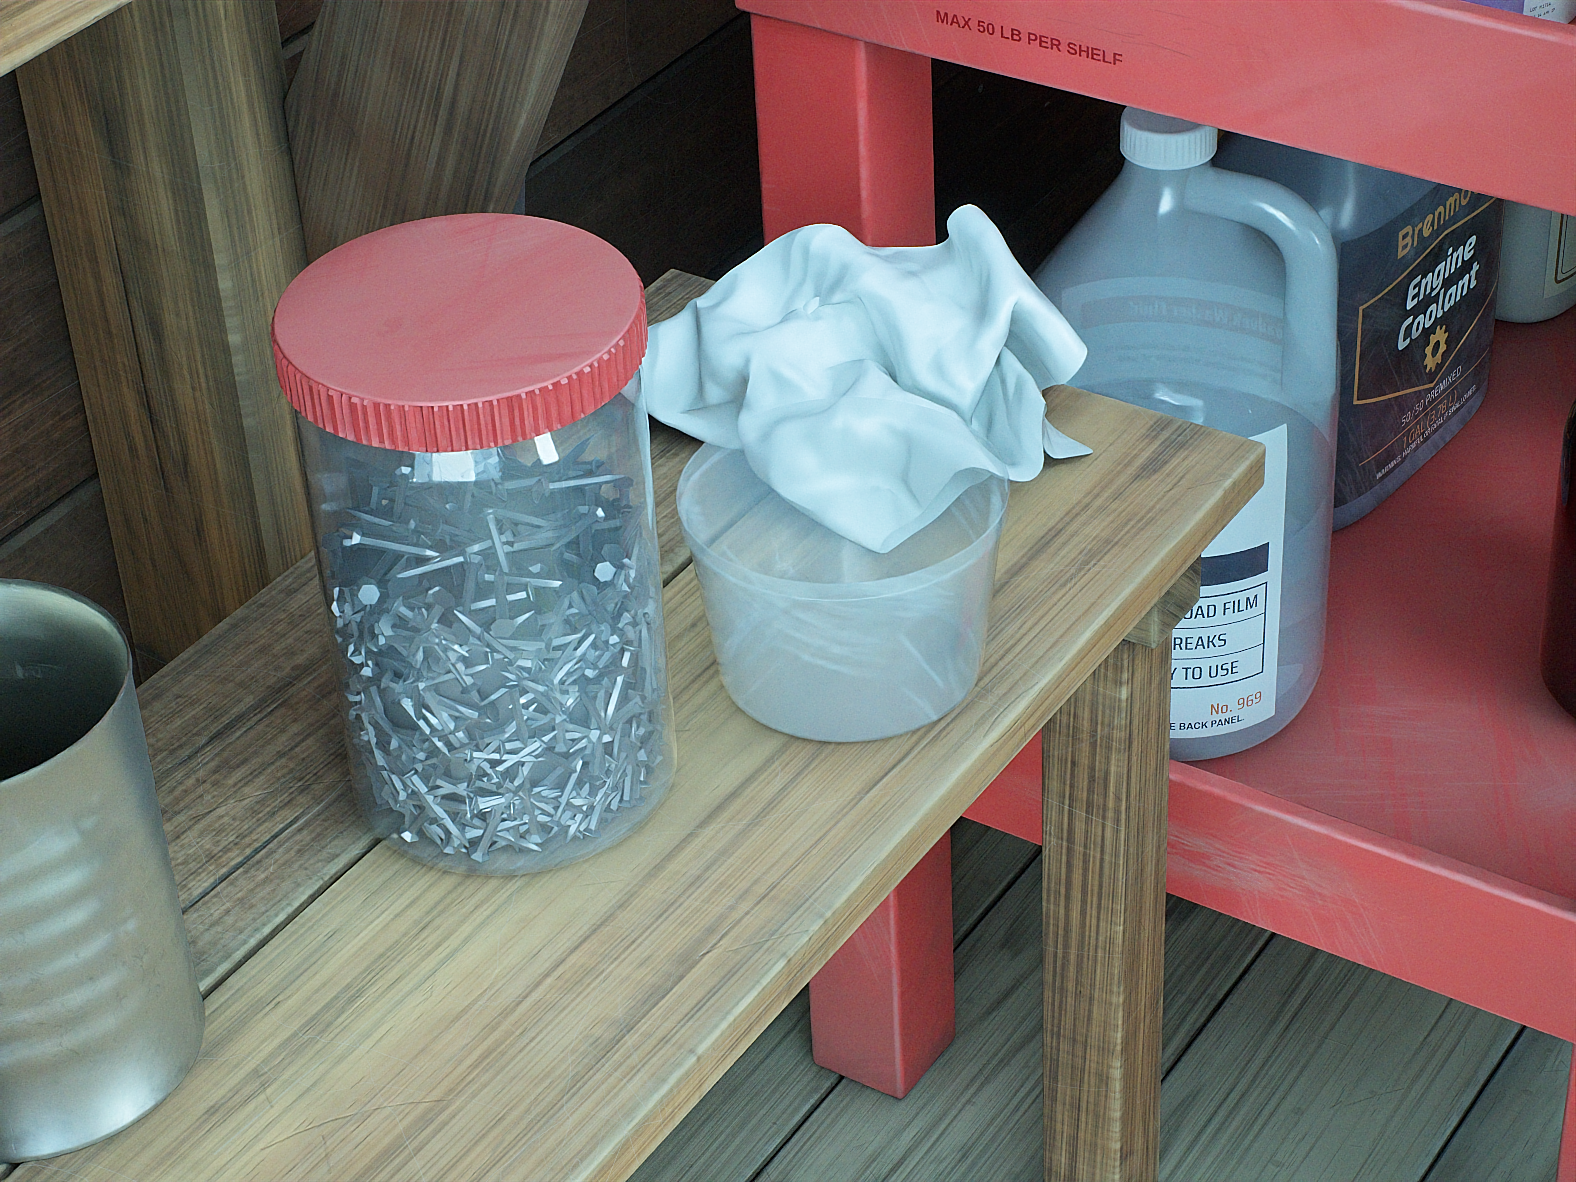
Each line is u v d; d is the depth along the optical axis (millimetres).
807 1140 1659
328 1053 1005
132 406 1243
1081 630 1161
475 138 1124
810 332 1240
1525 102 1164
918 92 1377
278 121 1172
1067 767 1302
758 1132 1665
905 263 1247
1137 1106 1413
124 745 932
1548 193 1179
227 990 1030
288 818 1097
